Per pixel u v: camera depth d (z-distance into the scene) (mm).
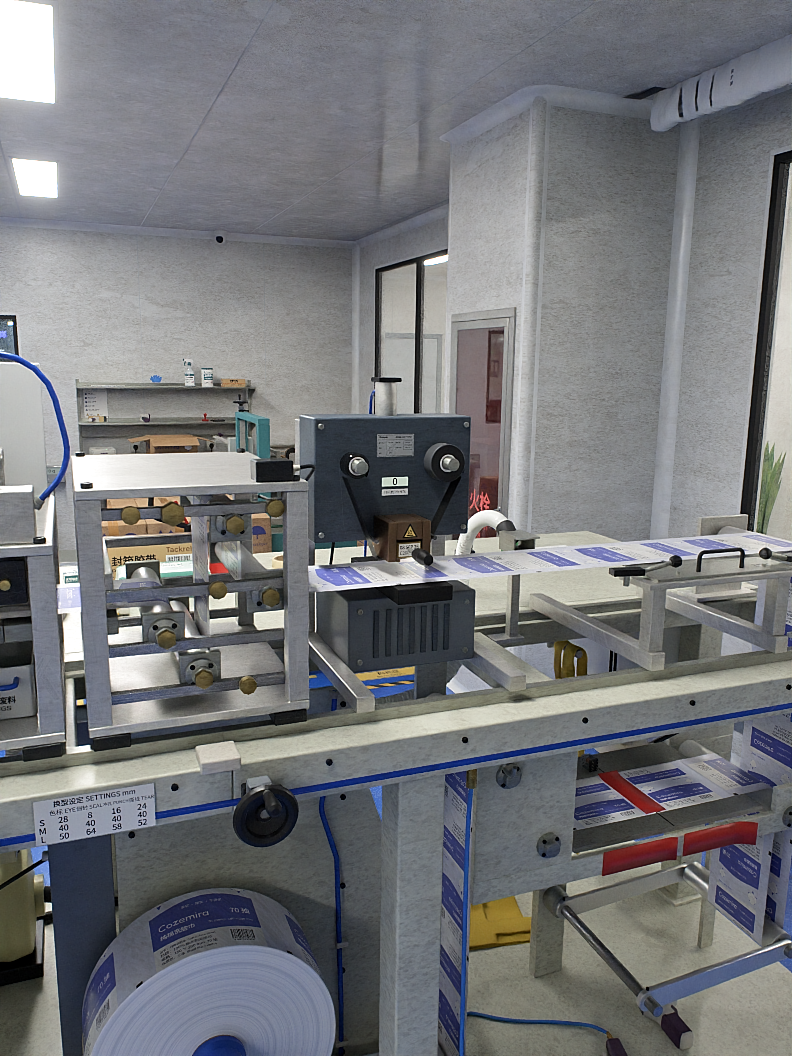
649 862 1645
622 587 2149
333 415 1506
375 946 1803
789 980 2122
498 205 3978
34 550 1089
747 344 3664
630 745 2448
